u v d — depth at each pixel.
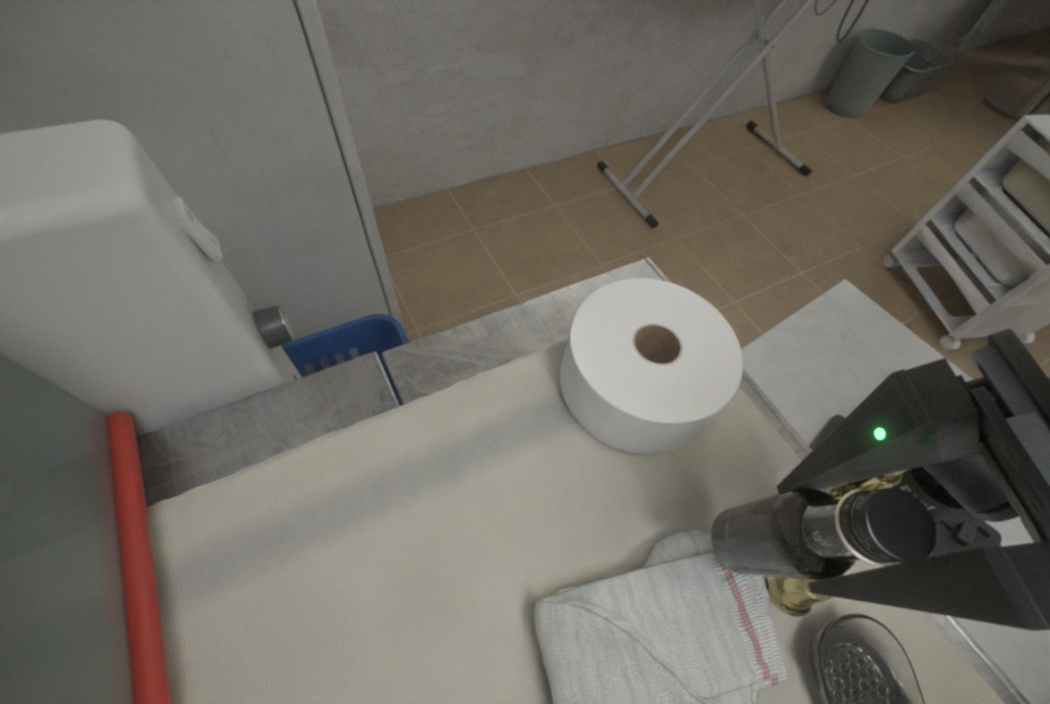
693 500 0.387
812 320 0.630
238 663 0.304
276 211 0.892
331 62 0.746
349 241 1.024
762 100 2.280
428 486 0.374
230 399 0.395
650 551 0.363
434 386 0.423
